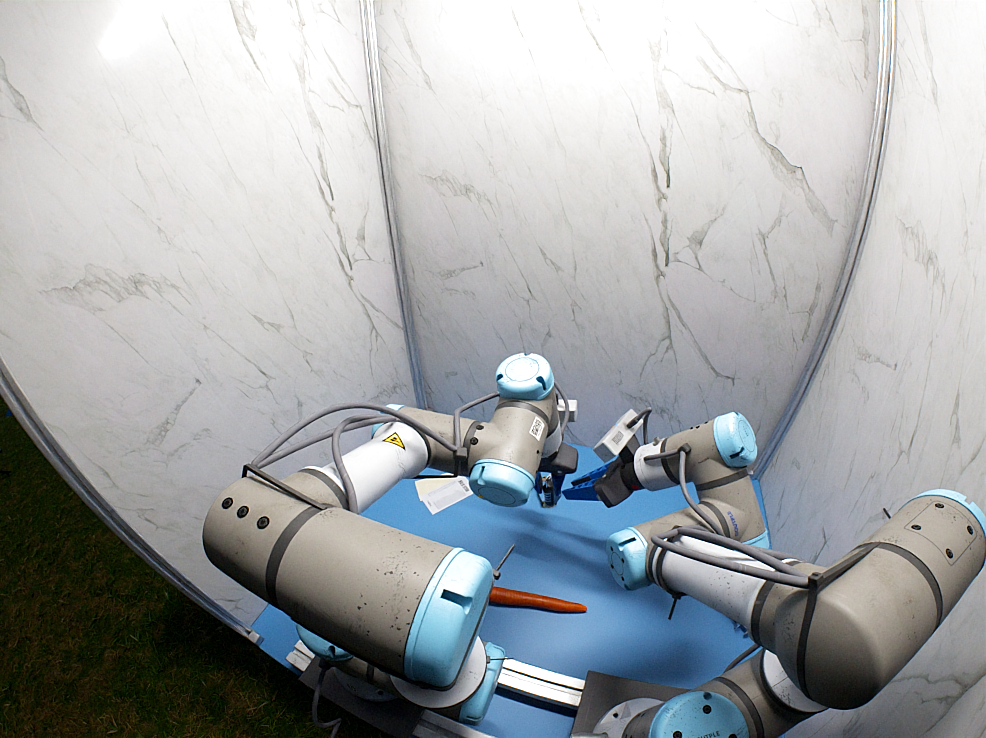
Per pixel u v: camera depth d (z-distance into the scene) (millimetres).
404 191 685
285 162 465
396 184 683
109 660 768
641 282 597
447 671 128
